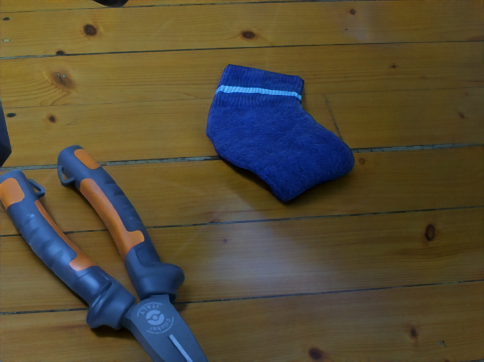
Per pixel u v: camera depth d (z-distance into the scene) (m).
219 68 0.681
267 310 0.539
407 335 0.524
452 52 0.693
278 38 0.704
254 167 0.593
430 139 0.630
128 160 0.620
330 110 0.650
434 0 0.737
